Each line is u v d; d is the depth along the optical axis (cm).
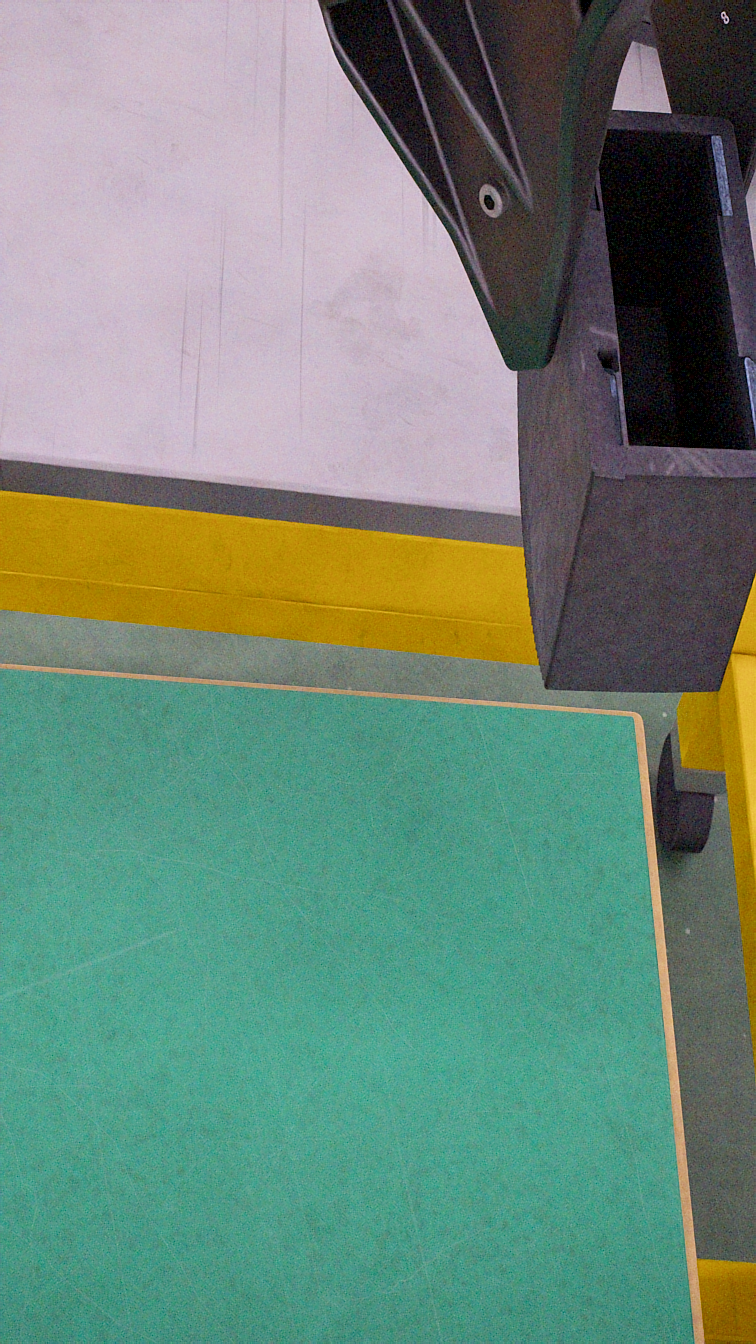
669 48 47.8
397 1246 49.2
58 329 67.1
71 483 65.2
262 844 54.0
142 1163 49.4
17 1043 50.5
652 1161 51.0
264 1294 48.2
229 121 72.6
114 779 54.4
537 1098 51.4
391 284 69.8
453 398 67.7
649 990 53.3
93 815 53.8
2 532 67.2
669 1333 49.0
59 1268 47.9
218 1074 50.7
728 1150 141.0
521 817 55.3
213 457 65.3
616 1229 50.0
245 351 67.6
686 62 47.6
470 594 69.0
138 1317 47.6
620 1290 49.3
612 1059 52.2
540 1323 48.7
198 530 67.0
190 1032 51.2
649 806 56.4
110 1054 50.6
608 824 55.6
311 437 66.2
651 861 55.5
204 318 68.1
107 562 68.2
